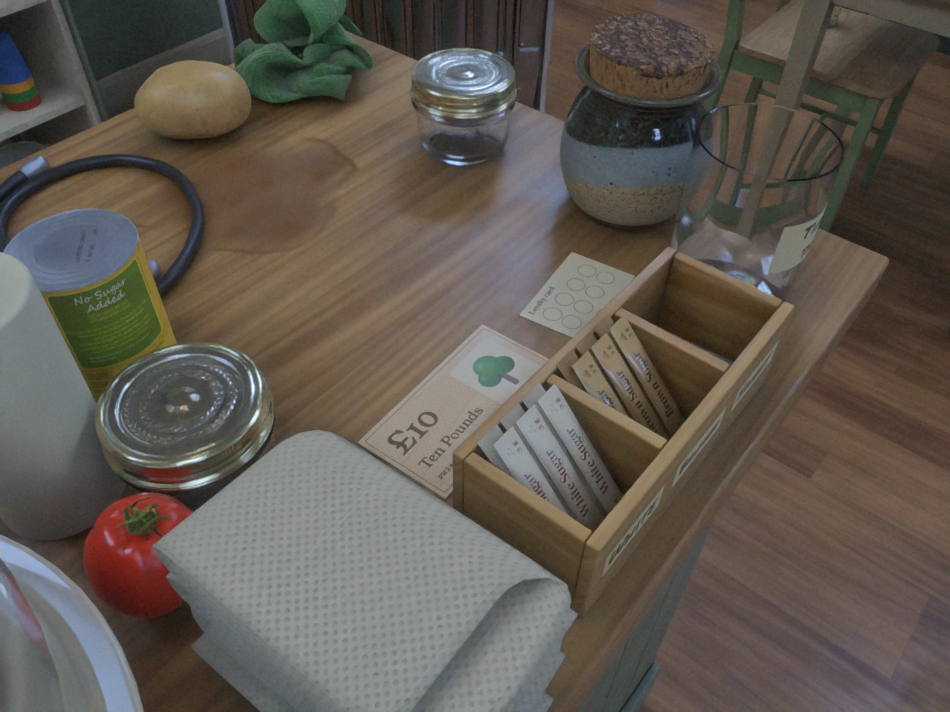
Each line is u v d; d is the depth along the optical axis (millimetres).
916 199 2273
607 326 477
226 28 1786
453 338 565
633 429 422
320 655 294
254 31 1815
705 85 586
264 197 676
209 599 324
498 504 410
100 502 452
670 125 578
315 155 721
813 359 557
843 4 1628
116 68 2458
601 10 3104
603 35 581
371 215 661
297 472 351
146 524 372
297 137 742
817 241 647
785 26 2002
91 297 454
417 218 660
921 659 1352
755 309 502
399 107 781
